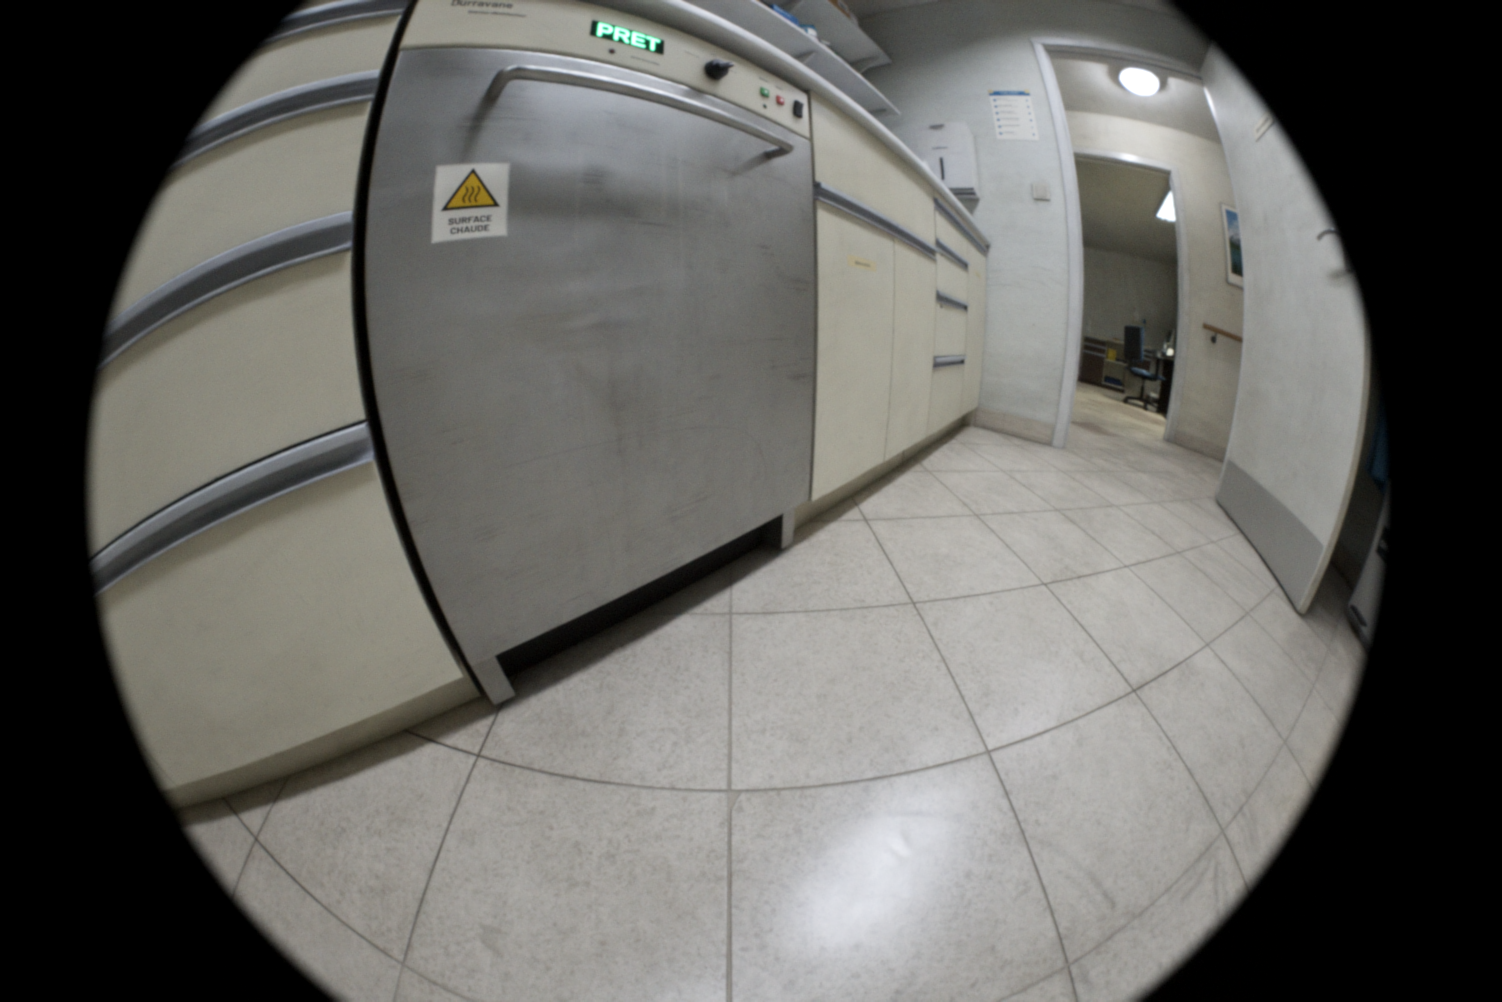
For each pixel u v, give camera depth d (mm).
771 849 278
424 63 127
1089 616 513
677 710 446
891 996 113
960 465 1219
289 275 140
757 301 510
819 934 188
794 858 267
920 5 846
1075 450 1414
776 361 569
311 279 158
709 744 400
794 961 164
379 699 268
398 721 336
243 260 99
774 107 415
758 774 362
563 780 337
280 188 96
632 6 219
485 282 273
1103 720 324
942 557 737
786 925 200
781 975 151
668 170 354
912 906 198
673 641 561
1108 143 1220
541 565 391
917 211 802
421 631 303
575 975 133
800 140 468
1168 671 344
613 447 421
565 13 180
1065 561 676
